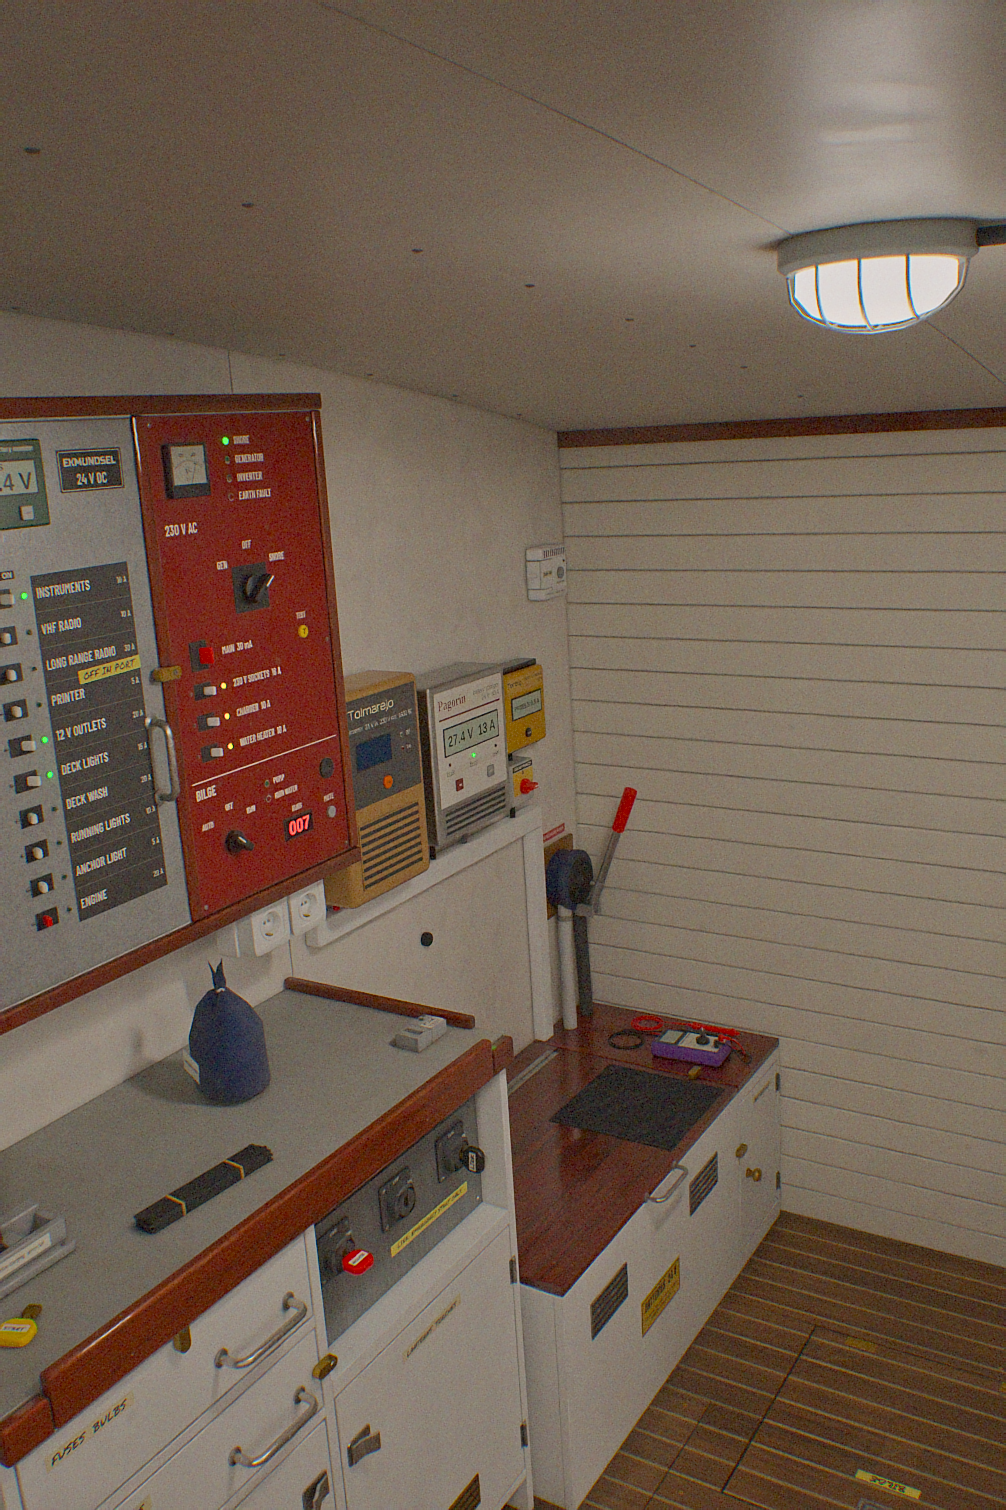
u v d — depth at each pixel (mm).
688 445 2727
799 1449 2331
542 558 2785
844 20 737
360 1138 1701
